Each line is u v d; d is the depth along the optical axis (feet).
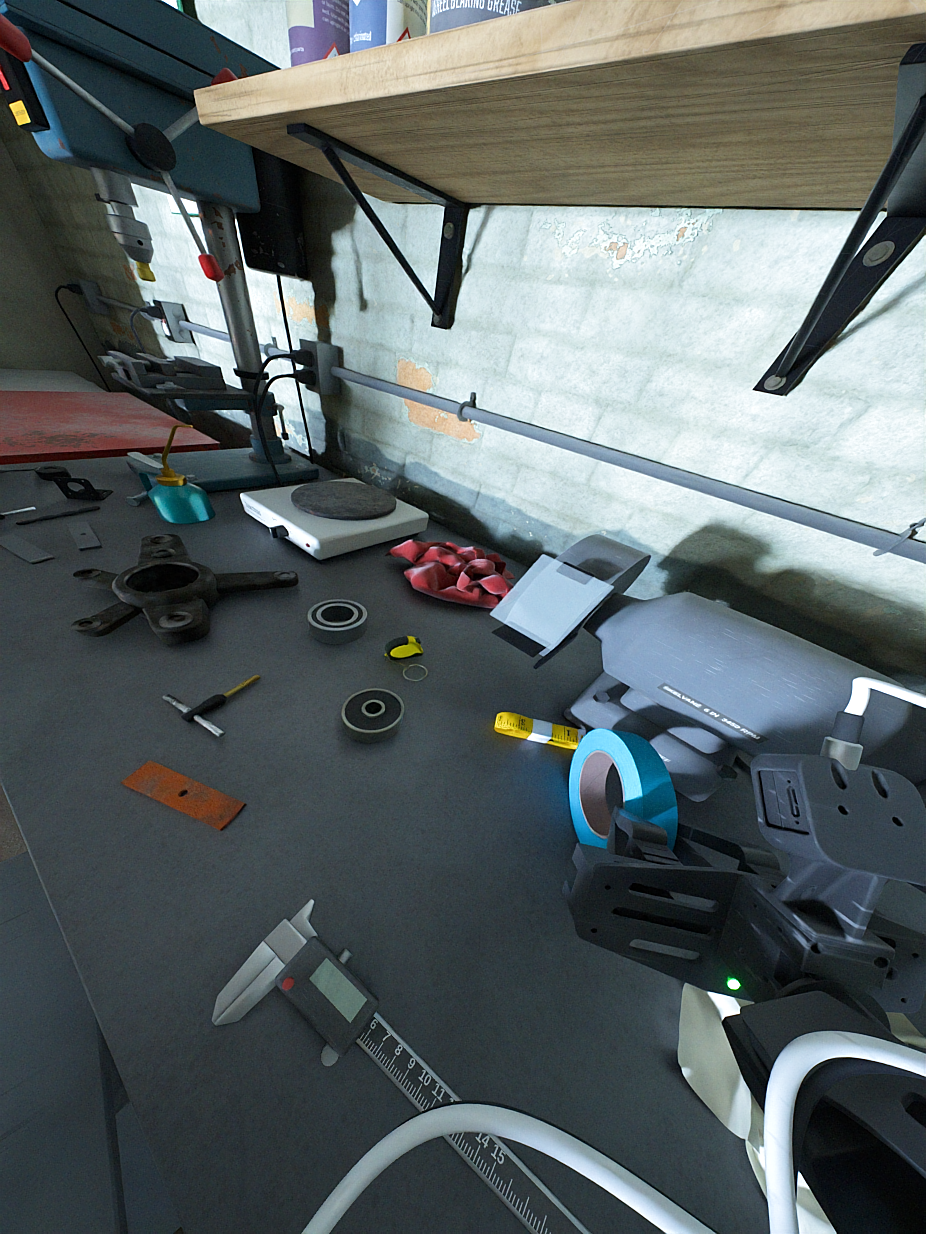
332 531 1.936
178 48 1.355
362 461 2.893
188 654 1.383
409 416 2.335
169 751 1.093
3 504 1.983
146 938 0.781
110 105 1.377
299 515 2.022
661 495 1.665
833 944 0.421
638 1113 0.697
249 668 1.375
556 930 0.897
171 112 1.471
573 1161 0.299
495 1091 0.692
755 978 0.466
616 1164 0.295
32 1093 0.855
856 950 0.420
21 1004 0.953
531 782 1.188
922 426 1.108
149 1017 0.700
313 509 2.030
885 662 1.480
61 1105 0.849
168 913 0.817
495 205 1.477
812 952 0.423
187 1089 0.644
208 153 1.598
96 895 0.822
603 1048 0.756
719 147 0.824
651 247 1.259
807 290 1.105
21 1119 0.828
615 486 1.771
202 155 1.591
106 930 0.782
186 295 3.156
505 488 2.179
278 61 1.679
